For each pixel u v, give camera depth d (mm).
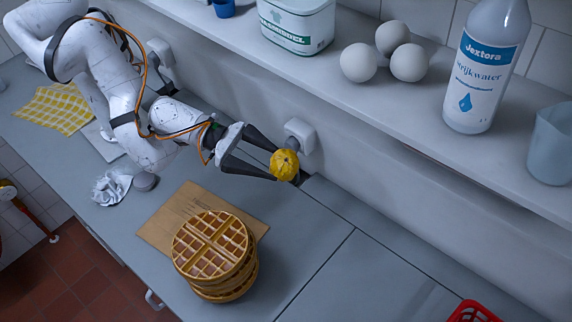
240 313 1024
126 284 2084
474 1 738
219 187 1258
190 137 909
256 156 1320
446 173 938
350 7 933
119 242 1168
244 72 1197
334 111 1079
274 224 1168
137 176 1276
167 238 1160
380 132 1025
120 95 902
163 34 1381
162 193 1259
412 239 1111
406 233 1123
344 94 767
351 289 1041
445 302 1006
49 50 832
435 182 927
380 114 730
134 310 2001
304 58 837
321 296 1036
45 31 897
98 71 882
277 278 1072
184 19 950
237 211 1197
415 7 824
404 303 1011
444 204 959
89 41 861
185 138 916
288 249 1119
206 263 945
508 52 559
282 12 788
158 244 1151
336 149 1117
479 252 983
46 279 2131
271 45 870
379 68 803
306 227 1155
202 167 1309
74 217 2348
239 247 961
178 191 1254
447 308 997
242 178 1272
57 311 2025
